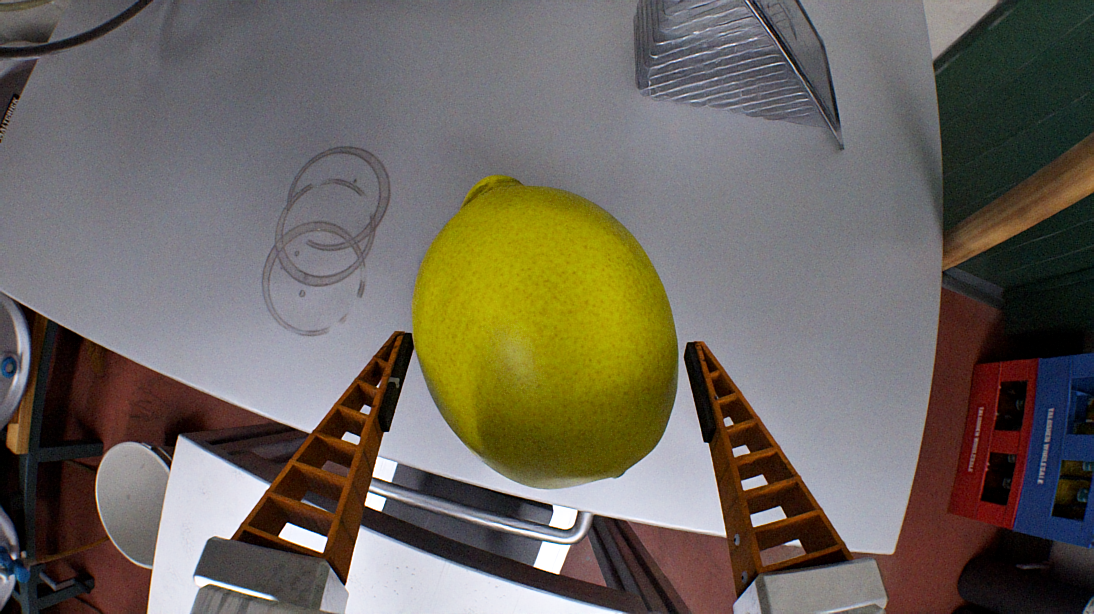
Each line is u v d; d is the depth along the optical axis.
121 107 0.277
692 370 0.139
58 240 0.262
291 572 0.082
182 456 0.330
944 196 0.896
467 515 0.329
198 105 0.277
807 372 0.257
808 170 0.274
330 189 0.268
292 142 0.272
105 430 1.098
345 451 0.113
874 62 0.289
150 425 1.106
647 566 0.455
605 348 0.124
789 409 0.254
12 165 0.271
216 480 0.328
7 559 0.638
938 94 0.473
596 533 0.626
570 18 0.287
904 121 0.283
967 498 1.033
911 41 0.294
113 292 0.257
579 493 0.247
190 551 0.318
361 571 0.322
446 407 0.135
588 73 0.281
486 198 0.141
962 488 1.066
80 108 0.278
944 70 0.432
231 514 0.325
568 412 0.122
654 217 0.268
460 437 0.139
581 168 0.271
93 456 1.085
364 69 0.280
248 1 0.289
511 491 0.246
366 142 0.272
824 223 0.270
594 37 0.285
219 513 0.324
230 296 0.257
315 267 0.262
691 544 1.091
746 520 0.097
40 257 0.260
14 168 0.271
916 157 0.279
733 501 0.104
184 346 0.254
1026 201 0.185
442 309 0.131
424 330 0.135
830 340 0.260
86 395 1.111
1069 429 0.789
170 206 0.266
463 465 0.248
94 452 1.050
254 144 0.272
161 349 0.253
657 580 0.416
